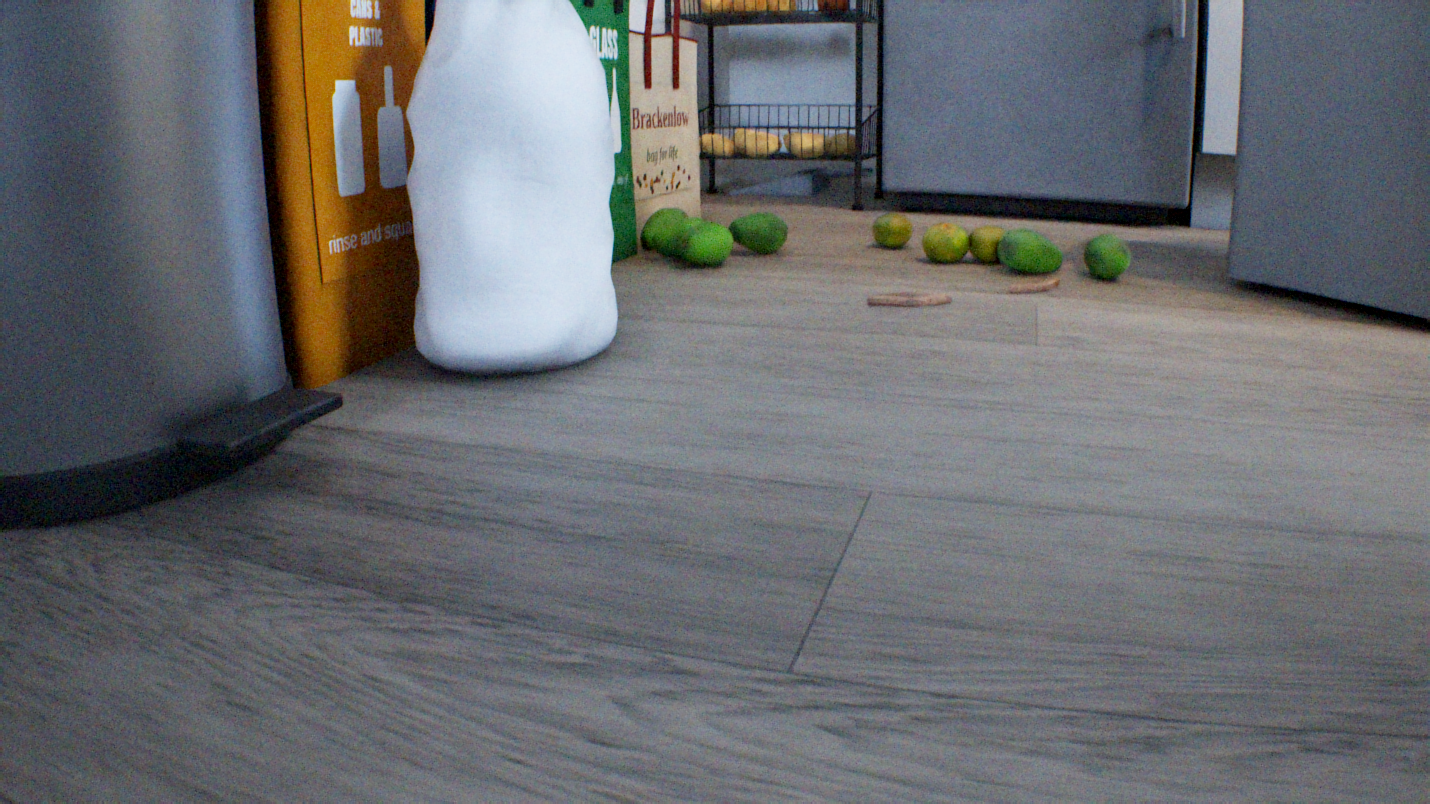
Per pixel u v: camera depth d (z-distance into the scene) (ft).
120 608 1.254
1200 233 5.389
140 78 1.455
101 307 1.485
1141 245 4.790
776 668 1.172
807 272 3.876
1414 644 1.119
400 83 2.592
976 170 5.667
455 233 2.288
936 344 2.733
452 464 1.848
